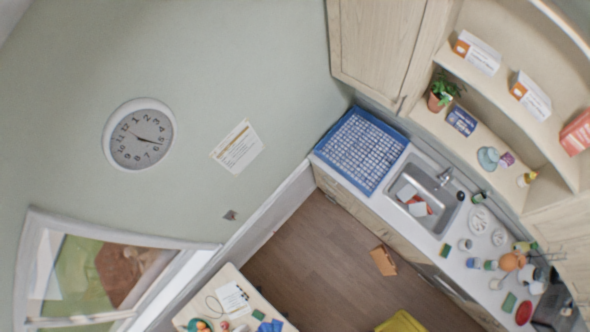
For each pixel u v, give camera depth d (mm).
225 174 995
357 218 2052
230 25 514
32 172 260
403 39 577
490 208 1128
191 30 441
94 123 380
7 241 199
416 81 678
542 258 793
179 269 1396
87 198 460
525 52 375
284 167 1455
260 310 1376
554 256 452
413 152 1406
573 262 326
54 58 201
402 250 1685
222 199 1113
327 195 2132
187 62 501
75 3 167
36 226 299
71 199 408
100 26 252
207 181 921
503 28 393
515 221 957
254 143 1015
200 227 1110
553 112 384
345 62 907
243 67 667
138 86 431
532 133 391
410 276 1875
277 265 2173
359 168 1444
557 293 566
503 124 691
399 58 661
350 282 1982
